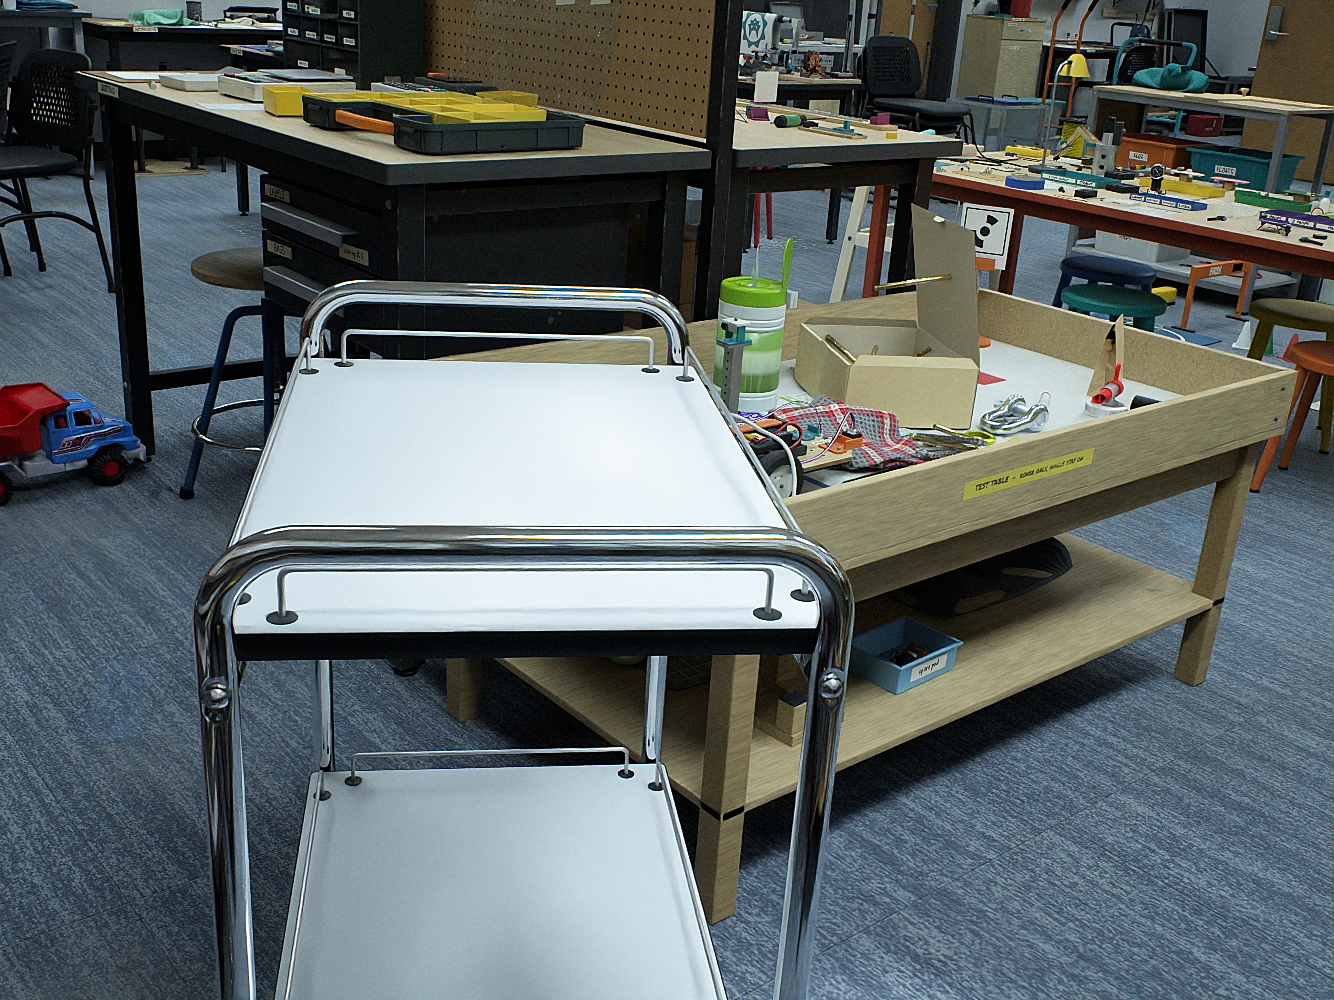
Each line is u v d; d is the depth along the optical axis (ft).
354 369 4.700
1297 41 32.794
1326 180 33.112
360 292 4.754
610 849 5.047
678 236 8.316
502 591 3.152
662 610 3.113
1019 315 9.283
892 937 6.180
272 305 9.932
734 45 7.962
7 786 6.817
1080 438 6.673
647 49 8.450
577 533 2.826
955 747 7.744
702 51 8.082
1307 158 33.267
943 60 38.438
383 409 4.319
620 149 7.887
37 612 8.545
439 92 8.537
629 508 3.676
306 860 4.674
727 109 8.081
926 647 7.440
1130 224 12.476
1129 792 7.423
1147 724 8.126
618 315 8.436
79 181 22.732
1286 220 12.158
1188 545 10.814
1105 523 11.145
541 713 7.802
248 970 3.094
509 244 7.769
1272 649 9.174
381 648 2.937
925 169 9.541
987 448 6.262
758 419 6.557
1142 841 7.002
